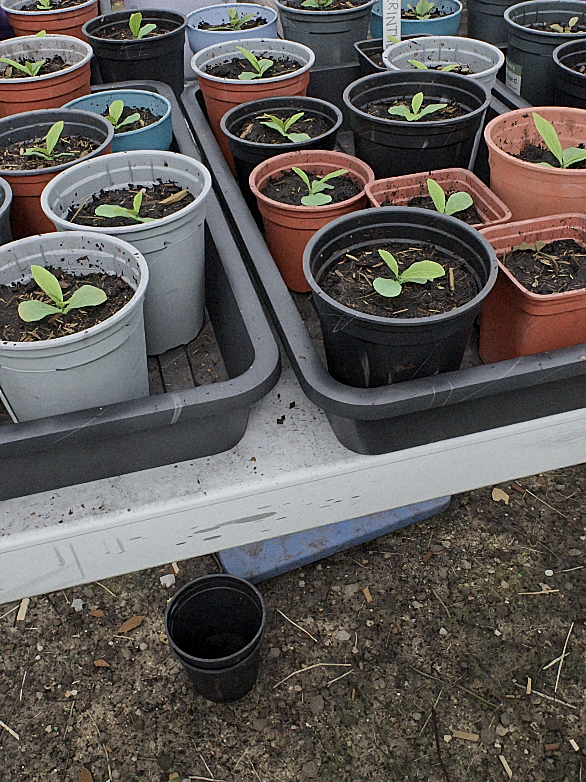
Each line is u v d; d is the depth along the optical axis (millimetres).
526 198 417
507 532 1262
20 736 1038
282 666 1102
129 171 448
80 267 385
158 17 689
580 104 547
